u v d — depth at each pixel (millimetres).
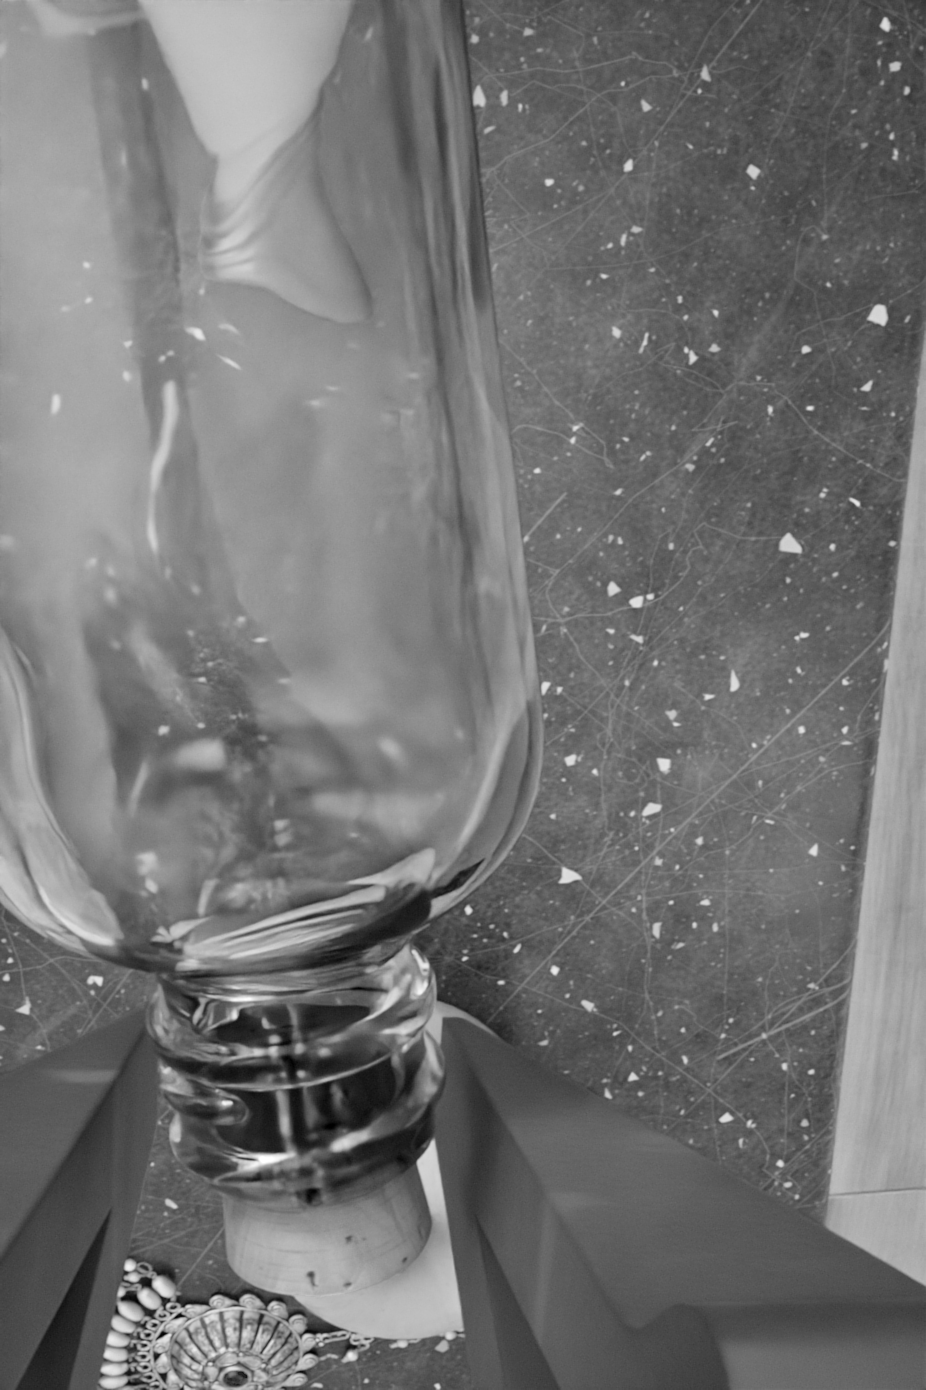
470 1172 148
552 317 430
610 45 402
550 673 476
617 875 507
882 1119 1803
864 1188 1846
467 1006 526
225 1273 570
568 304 429
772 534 461
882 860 1655
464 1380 599
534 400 440
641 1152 132
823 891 514
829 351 439
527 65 403
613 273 426
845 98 410
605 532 458
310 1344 584
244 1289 574
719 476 452
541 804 495
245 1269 148
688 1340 95
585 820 498
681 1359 96
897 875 1664
